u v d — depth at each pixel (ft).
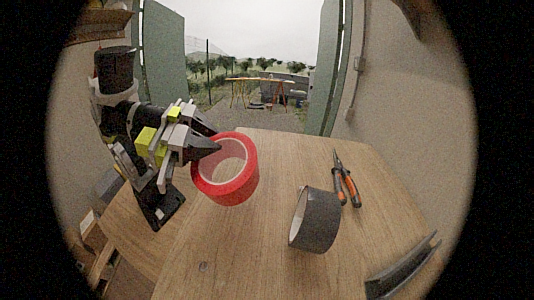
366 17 0.983
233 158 1.056
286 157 1.109
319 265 0.374
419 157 0.522
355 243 0.422
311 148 1.256
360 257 0.342
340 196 0.637
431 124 0.362
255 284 0.320
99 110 0.190
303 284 0.307
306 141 1.376
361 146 1.356
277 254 0.447
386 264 0.228
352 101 1.923
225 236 0.510
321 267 0.363
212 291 0.263
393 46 0.689
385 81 1.030
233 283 0.314
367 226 0.486
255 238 0.518
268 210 0.666
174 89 5.473
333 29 2.332
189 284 0.259
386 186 0.729
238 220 0.599
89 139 1.068
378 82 1.186
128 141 0.476
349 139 2.103
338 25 1.921
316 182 0.856
